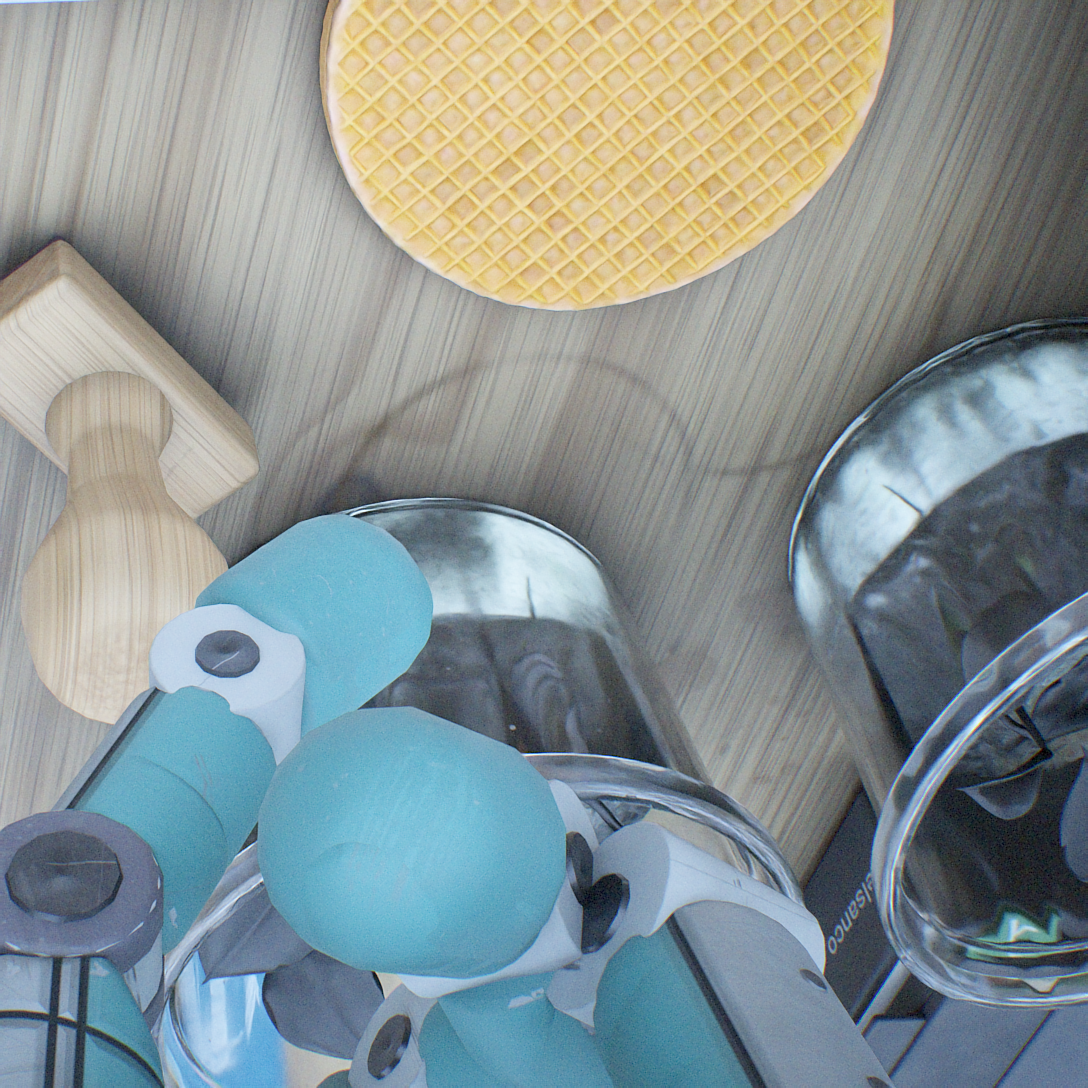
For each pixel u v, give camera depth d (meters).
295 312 0.279
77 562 0.226
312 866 0.119
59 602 0.225
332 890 0.118
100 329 0.257
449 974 0.127
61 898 0.142
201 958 0.288
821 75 0.258
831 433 0.308
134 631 0.223
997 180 0.282
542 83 0.254
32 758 0.328
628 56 0.253
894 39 0.264
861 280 0.290
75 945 0.139
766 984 0.116
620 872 0.134
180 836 0.151
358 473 0.299
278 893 0.122
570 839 0.135
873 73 0.259
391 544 0.177
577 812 0.140
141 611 0.223
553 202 0.265
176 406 0.267
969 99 0.272
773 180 0.268
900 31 0.264
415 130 0.255
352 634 0.170
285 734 0.165
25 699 0.319
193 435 0.270
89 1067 0.130
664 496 0.311
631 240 0.271
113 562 0.225
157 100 0.255
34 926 0.140
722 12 0.251
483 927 0.121
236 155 0.262
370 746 0.120
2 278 0.267
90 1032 0.133
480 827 0.118
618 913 0.130
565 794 0.138
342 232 0.272
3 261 0.267
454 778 0.119
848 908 0.361
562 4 0.247
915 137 0.275
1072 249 0.292
